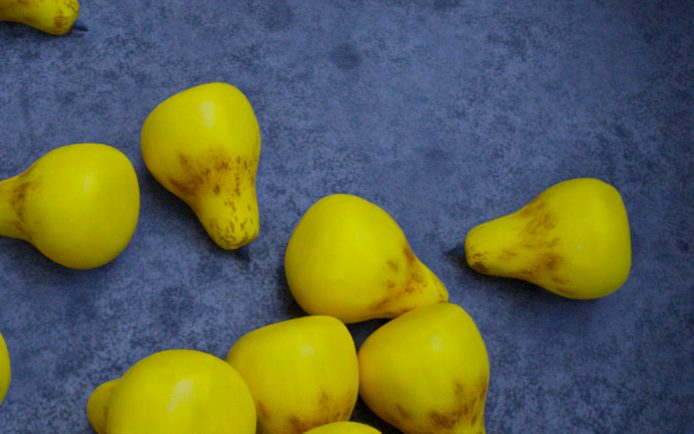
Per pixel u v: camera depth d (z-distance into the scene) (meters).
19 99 0.564
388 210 0.537
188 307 0.503
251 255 0.519
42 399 0.475
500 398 0.485
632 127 0.575
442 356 0.419
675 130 0.576
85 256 0.469
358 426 0.386
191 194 0.495
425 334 0.424
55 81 0.572
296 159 0.551
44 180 0.460
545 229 0.473
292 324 0.431
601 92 0.587
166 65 0.581
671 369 0.496
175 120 0.479
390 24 0.605
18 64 0.577
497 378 0.490
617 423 0.480
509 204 0.543
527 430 0.477
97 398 0.442
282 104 0.570
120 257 0.516
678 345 0.503
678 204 0.549
